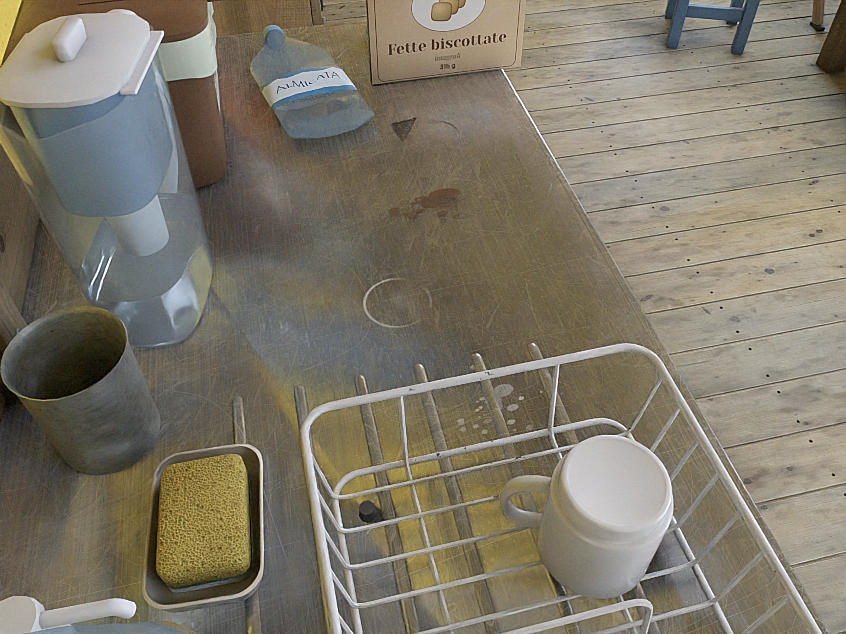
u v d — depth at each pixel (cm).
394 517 56.9
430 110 95.3
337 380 66.0
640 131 245.4
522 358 67.6
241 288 73.8
